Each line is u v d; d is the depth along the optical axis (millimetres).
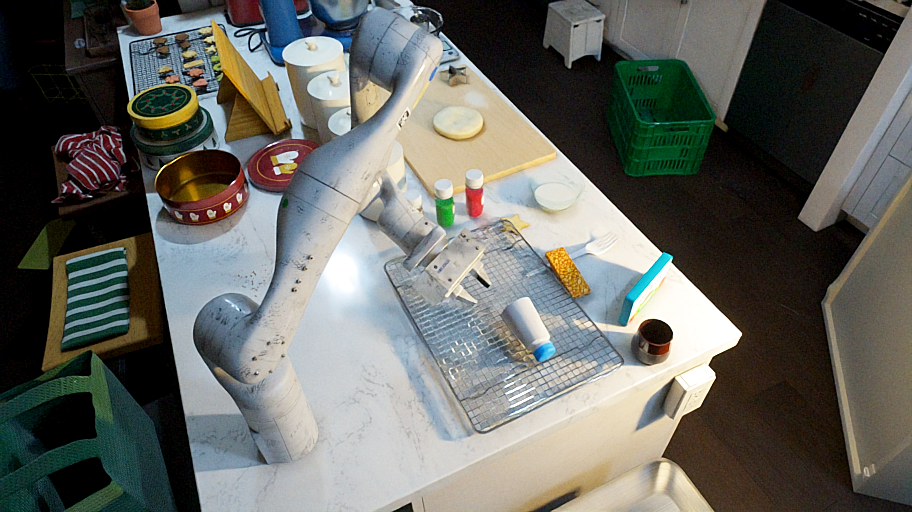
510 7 4127
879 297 1899
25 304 2381
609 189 2783
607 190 2779
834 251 2481
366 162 748
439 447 964
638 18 3251
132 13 1907
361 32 737
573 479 1306
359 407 1017
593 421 1121
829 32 2297
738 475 1843
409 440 973
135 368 2032
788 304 2296
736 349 2160
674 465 1218
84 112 3334
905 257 1790
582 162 2927
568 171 1441
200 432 991
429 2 4210
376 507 901
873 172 2324
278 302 730
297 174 746
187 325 1145
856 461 1839
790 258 2460
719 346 1094
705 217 2639
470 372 1059
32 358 2201
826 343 2170
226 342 722
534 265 1233
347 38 1849
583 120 3173
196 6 2094
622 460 1376
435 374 1058
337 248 1279
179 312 1168
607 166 2901
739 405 2007
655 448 1432
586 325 1125
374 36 735
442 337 1113
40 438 1162
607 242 1259
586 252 1244
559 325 1126
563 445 1136
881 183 2307
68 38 2224
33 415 1121
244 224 1337
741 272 2413
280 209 745
